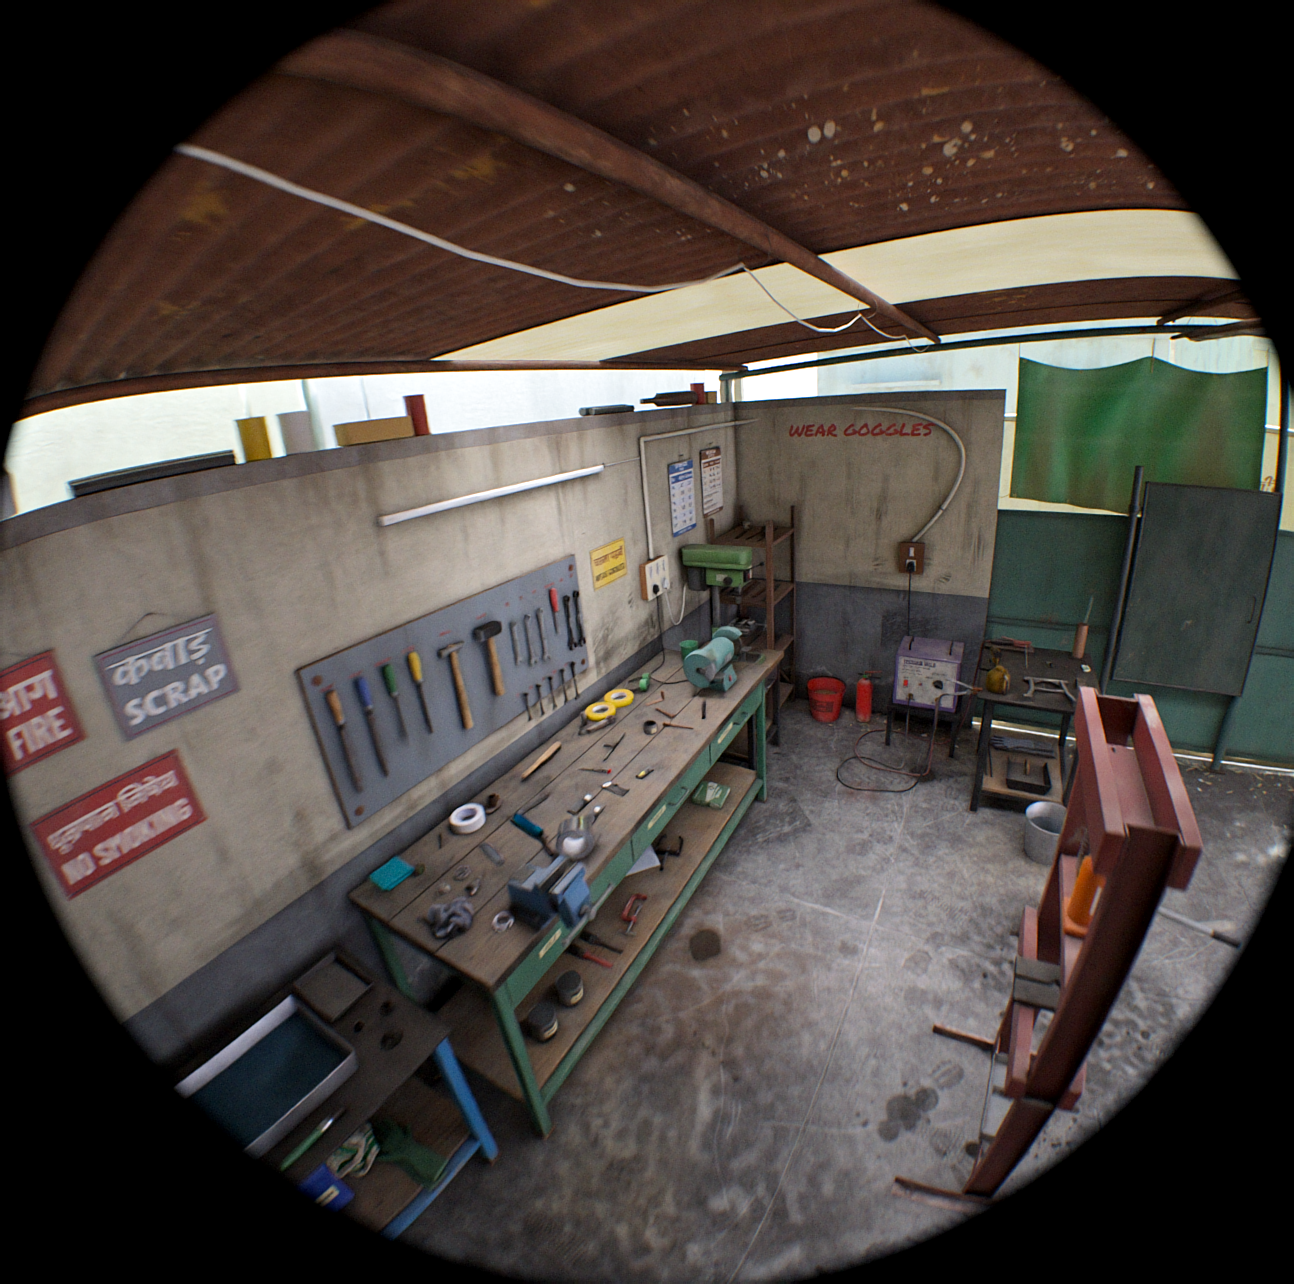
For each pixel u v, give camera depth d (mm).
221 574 1404
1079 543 3246
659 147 646
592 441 2681
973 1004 2090
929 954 2336
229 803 1467
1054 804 2793
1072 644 3441
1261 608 2708
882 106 577
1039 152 680
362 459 1717
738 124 600
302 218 613
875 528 3787
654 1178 1642
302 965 1677
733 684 2961
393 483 1821
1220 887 2332
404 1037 1457
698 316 1824
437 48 366
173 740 1333
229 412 1588
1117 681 3365
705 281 814
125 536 1199
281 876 1609
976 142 661
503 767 2406
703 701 2795
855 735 3968
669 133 587
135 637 1240
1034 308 2326
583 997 2118
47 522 1045
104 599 1172
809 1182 1583
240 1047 1359
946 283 1633
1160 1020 1822
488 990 1479
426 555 1965
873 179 796
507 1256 1396
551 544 2514
